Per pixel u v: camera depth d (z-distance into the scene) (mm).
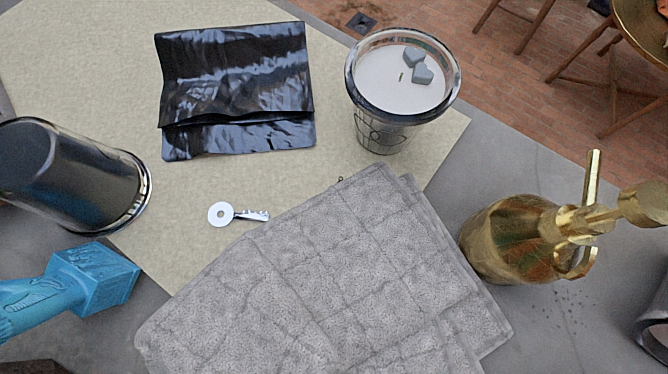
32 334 262
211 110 309
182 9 383
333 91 342
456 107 339
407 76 248
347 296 241
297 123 326
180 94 324
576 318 267
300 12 385
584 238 186
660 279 278
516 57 1455
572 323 266
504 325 259
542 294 274
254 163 313
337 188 291
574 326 265
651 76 1419
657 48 966
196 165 312
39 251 286
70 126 326
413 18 1535
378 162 305
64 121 328
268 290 222
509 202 232
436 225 281
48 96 339
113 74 349
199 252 282
